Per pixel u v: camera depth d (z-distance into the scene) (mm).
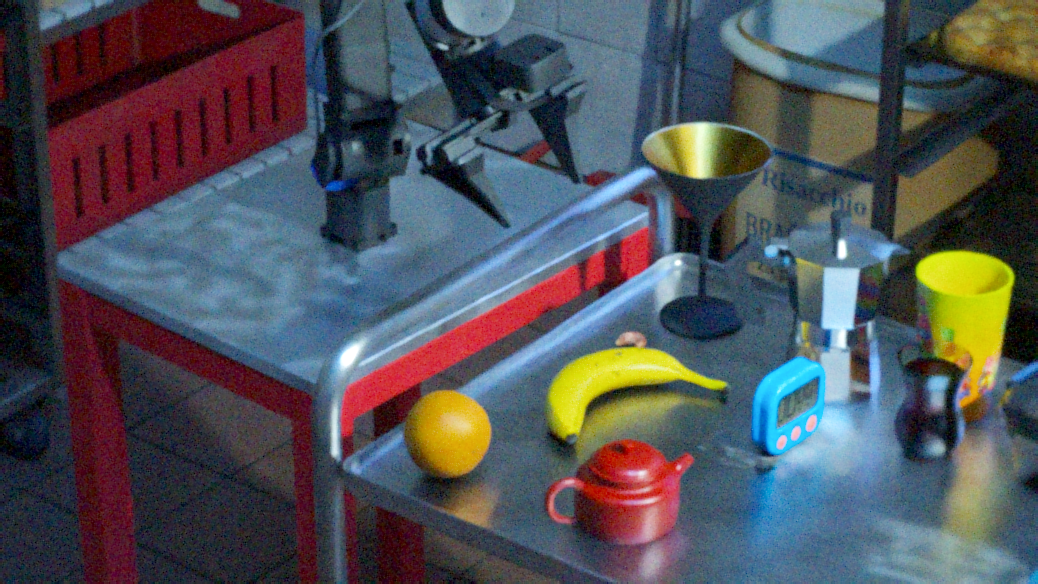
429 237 2574
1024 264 3512
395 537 3021
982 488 2171
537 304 2534
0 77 4342
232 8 4837
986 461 2208
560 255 2541
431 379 4030
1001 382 2326
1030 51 3291
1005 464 2204
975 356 2229
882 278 2252
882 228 3458
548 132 2281
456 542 3632
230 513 3693
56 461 3811
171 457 3825
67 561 3582
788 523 2125
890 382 2326
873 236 2272
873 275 2239
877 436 2245
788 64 3856
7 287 4289
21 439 3785
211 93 4176
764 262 2265
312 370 2343
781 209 3974
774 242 2263
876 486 2174
